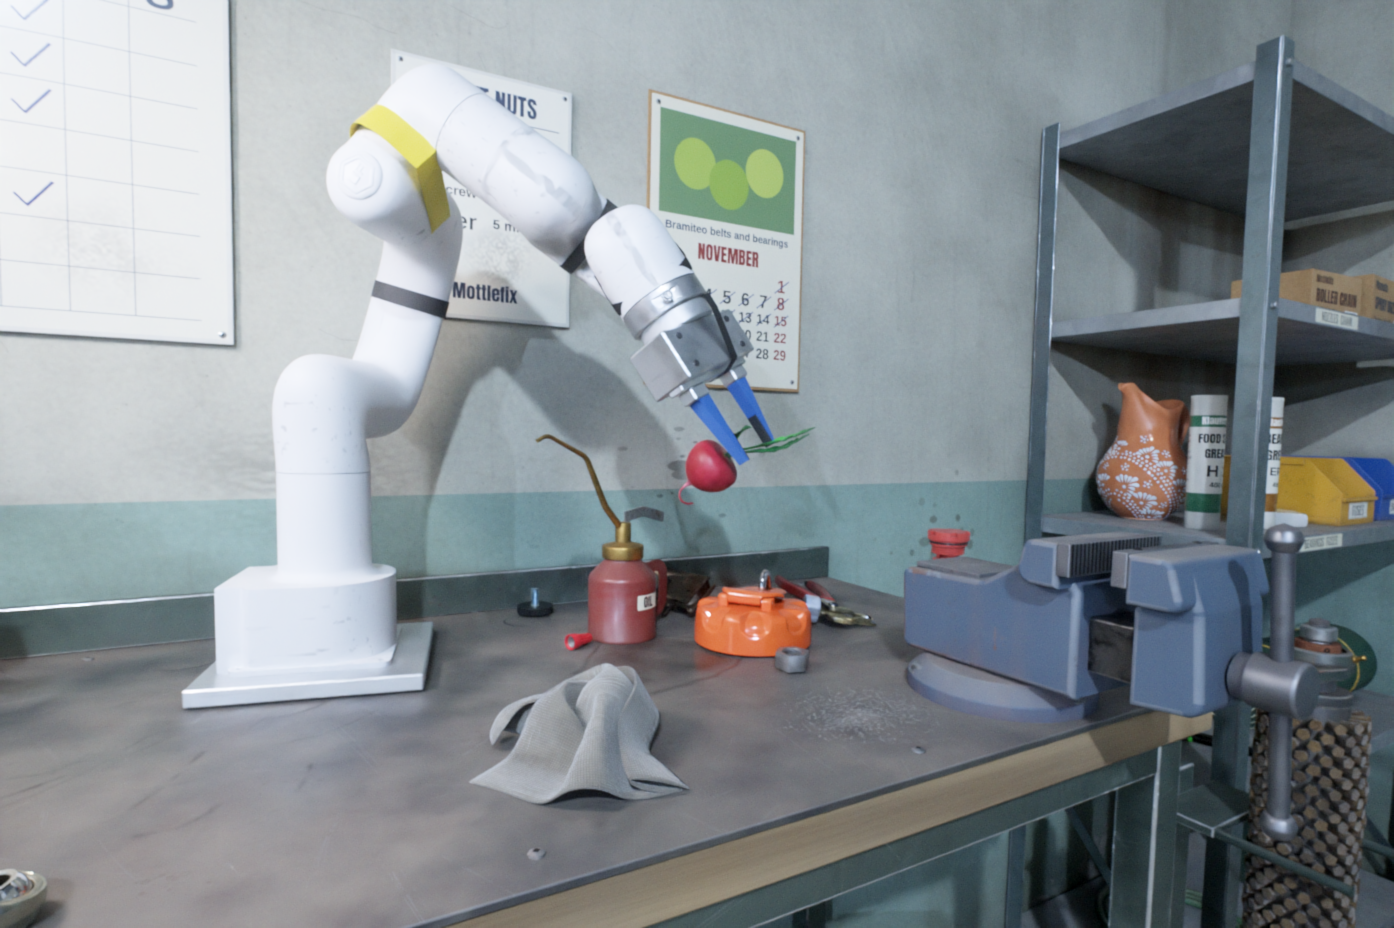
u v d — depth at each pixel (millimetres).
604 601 799
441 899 360
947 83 1292
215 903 353
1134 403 1399
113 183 730
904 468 1298
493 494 946
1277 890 837
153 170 745
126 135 732
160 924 337
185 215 760
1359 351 1522
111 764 494
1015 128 1385
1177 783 709
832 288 1194
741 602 794
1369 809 1753
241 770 489
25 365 712
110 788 461
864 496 1256
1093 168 1487
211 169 769
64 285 716
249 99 788
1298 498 1409
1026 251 1422
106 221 729
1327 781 803
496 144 625
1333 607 1810
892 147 1238
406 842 409
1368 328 1285
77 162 715
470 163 633
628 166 1008
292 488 651
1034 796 599
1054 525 1411
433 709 604
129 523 760
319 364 654
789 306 1146
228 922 340
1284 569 471
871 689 672
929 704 636
